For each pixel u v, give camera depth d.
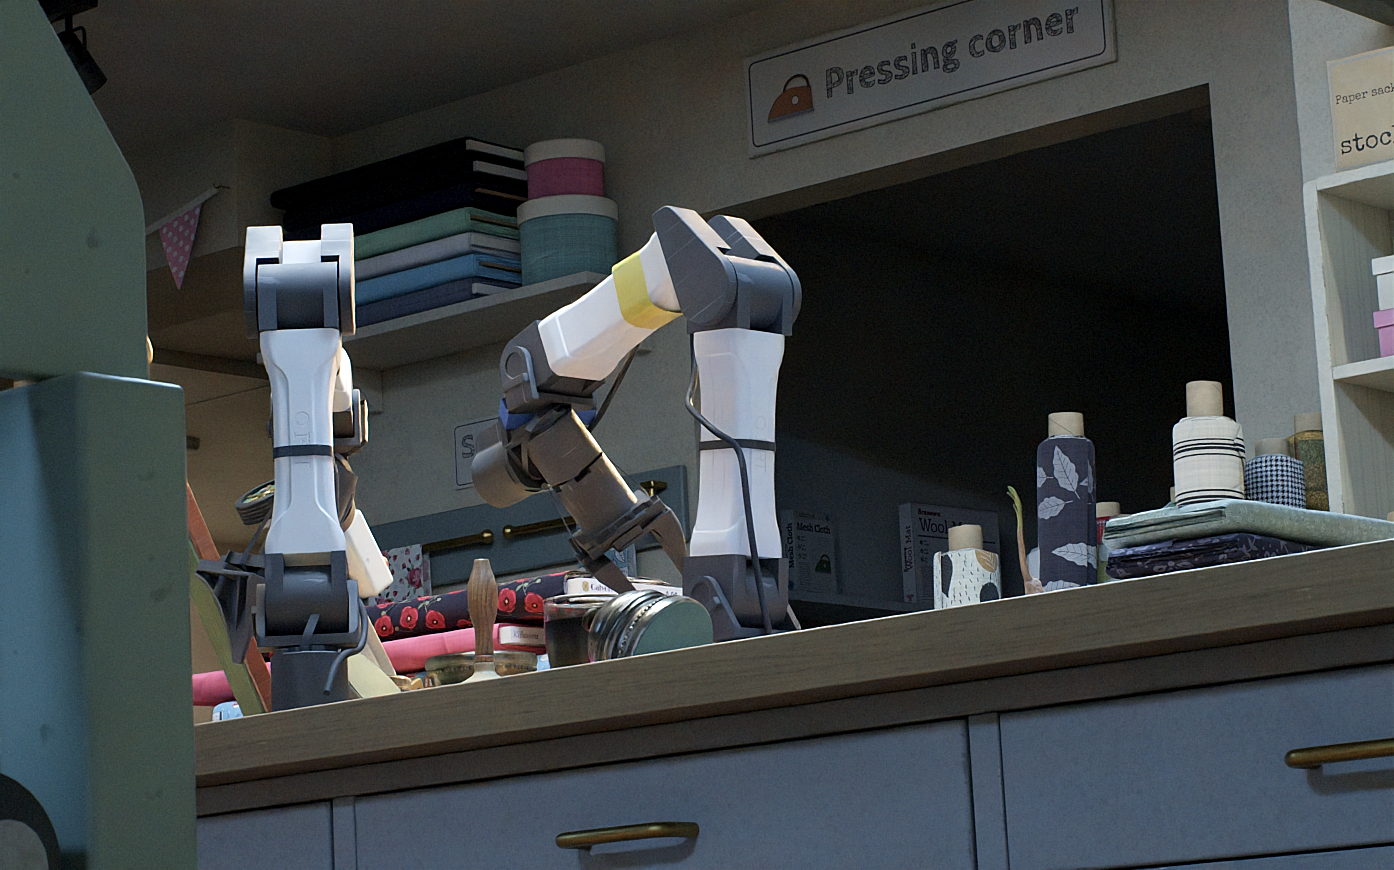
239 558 3.182
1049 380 8.765
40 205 1.008
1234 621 2.106
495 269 6.581
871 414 8.191
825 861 2.371
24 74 1.011
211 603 3.570
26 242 1.002
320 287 2.957
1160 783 2.204
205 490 11.223
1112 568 2.526
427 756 2.630
